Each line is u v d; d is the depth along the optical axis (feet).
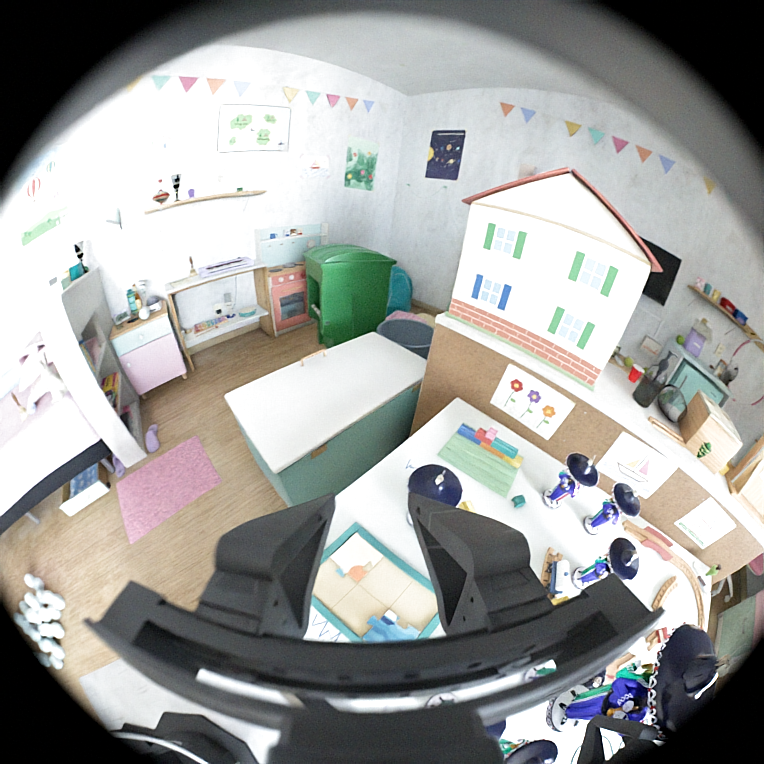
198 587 2.023
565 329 1.685
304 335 7.099
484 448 2.057
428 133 5.894
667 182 2.319
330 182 6.113
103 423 2.360
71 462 1.885
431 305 9.534
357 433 2.901
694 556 1.017
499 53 1.933
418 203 7.723
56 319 1.243
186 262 4.526
